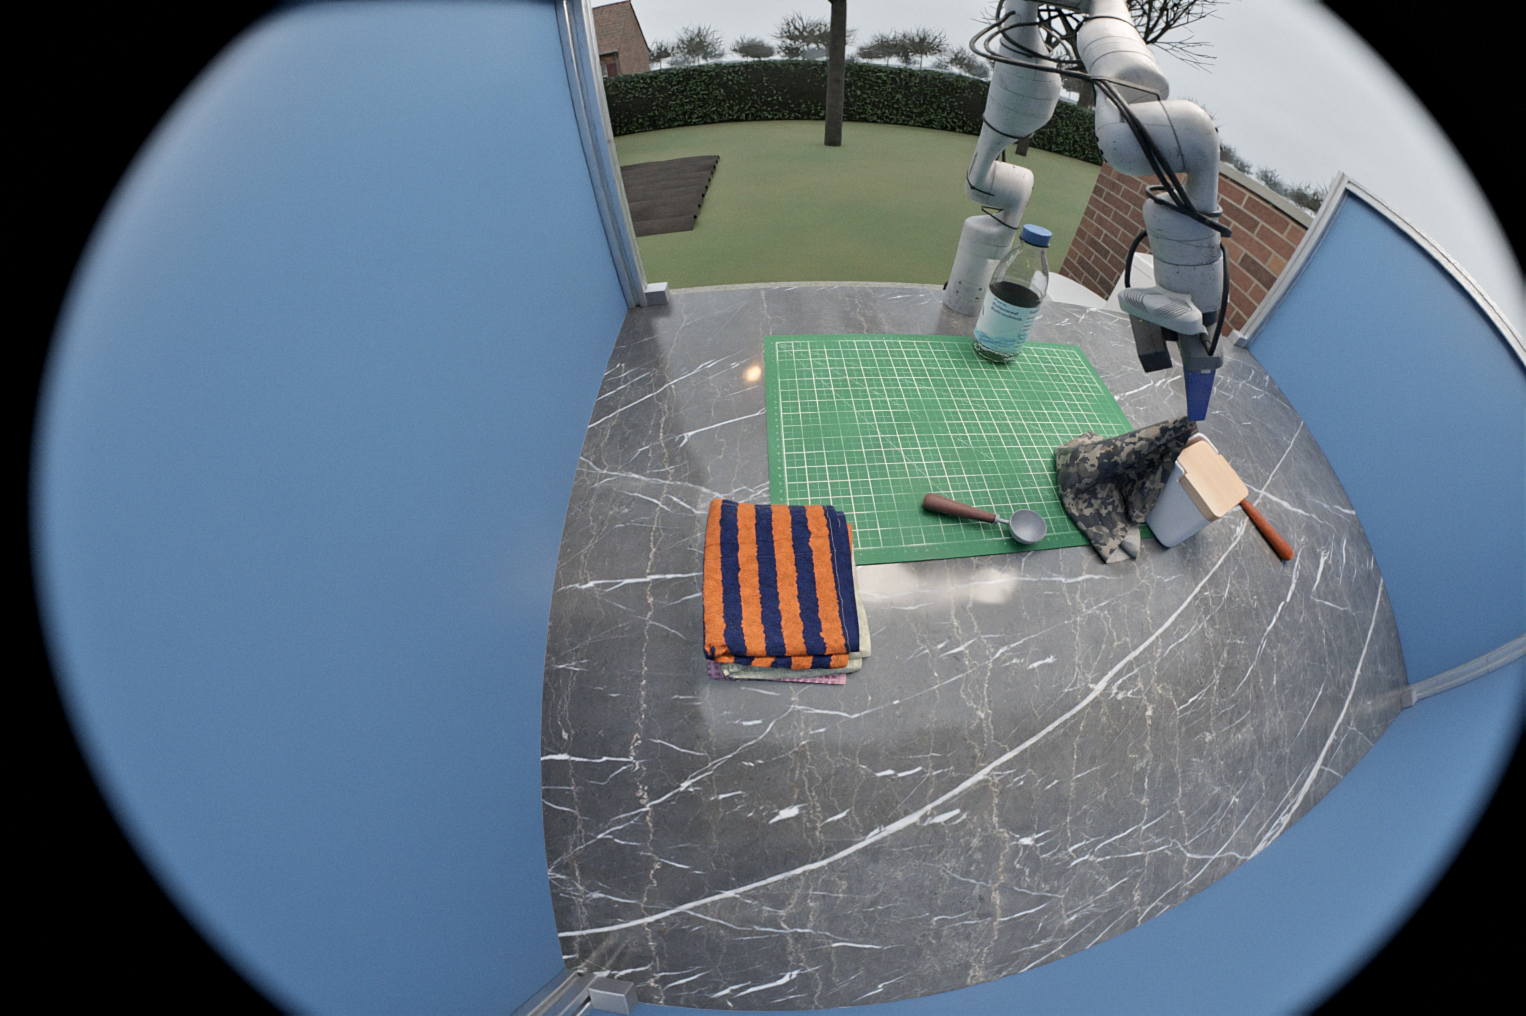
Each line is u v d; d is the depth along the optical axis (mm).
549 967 204
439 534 288
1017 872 305
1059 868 300
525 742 353
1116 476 527
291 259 114
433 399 280
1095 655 434
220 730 66
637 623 460
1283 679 380
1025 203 536
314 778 114
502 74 222
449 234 257
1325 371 584
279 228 95
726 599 432
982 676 429
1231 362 787
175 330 52
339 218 138
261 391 119
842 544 469
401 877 133
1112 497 521
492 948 162
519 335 407
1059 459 551
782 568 452
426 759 215
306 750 117
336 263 151
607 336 679
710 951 261
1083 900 270
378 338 208
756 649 398
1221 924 147
